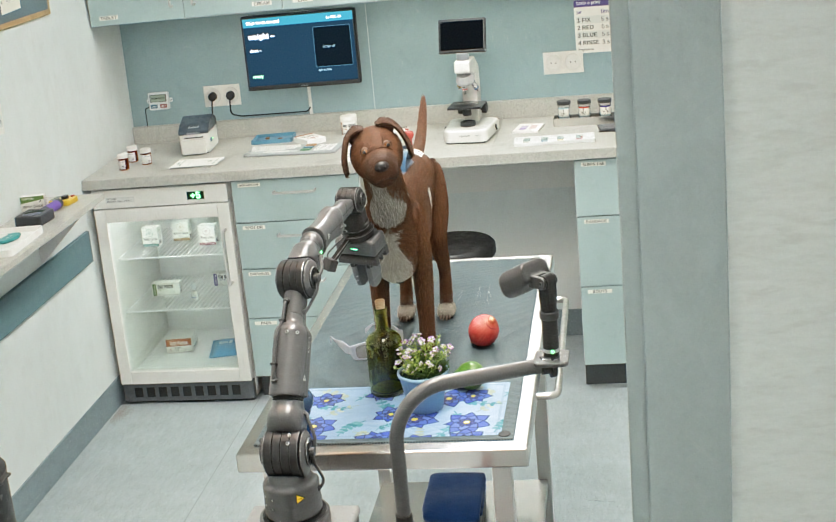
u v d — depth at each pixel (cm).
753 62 96.5
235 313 496.0
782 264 100.5
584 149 455.9
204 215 486.5
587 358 479.9
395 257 275.4
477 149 470.9
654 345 103.3
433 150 476.4
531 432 258.6
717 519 106.7
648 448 105.9
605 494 407.7
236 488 437.1
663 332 102.8
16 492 423.8
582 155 456.6
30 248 392.8
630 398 105.2
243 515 418.3
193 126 512.2
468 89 491.0
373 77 522.7
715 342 102.4
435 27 513.2
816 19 94.9
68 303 472.9
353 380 287.9
